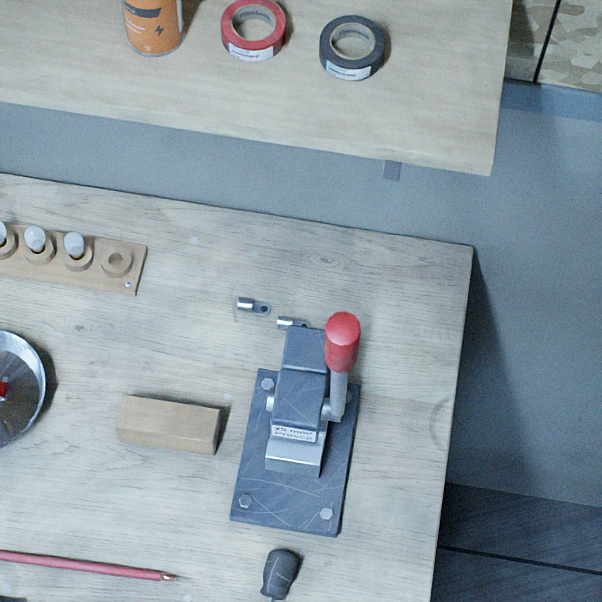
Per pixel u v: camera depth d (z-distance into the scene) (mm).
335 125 1142
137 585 1470
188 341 1598
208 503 1512
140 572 1466
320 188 1607
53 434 1543
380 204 1617
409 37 1183
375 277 1641
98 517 1502
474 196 1567
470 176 1530
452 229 1642
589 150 1447
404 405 1570
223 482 1524
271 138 1149
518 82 1354
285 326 1600
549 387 2010
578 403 2045
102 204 1675
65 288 1623
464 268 1650
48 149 1628
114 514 1504
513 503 2439
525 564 2391
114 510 1506
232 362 1588
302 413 1381
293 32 1182
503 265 1702
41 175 1687
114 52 1168
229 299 1623
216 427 1507
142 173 1643
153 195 1687
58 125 1575
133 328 1603
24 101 1160
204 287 1629
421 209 1612
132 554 1485
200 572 1478
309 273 1641
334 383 1235
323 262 1648
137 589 1468
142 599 1464
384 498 1521
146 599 1464
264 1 1173
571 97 1357
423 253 1658
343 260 1650
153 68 1162
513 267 1702
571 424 2121
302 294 1629
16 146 1634
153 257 1645
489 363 1969
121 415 1505
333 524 1491
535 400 2061
